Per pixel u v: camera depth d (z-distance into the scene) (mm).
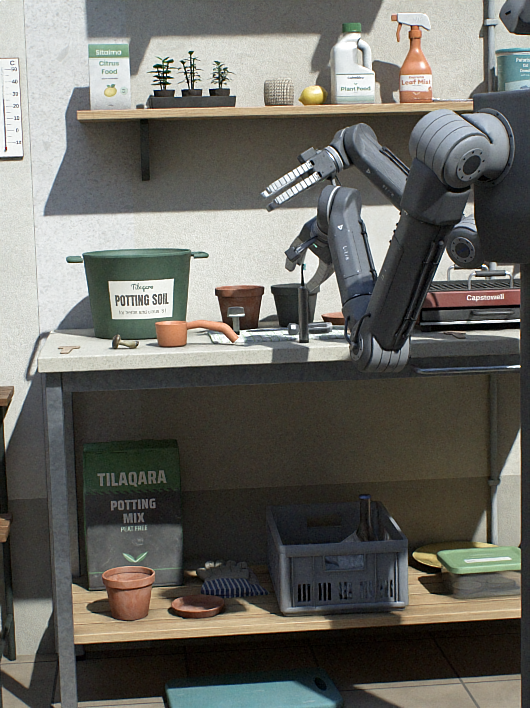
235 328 3242
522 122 2394
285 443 3630
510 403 3677
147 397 3578
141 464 3404
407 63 3418
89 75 3334
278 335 3222
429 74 3418
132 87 3473
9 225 3487
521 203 2415
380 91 3536
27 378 3541
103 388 3043
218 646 3660
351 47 3384
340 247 2782
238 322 3242
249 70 3496
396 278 2535
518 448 3695
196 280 3551
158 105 3343
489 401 3670
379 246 3587
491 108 2451
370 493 3670
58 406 3029
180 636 3131
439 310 3224
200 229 3536
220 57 3485
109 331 3262
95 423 3573
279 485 3643
